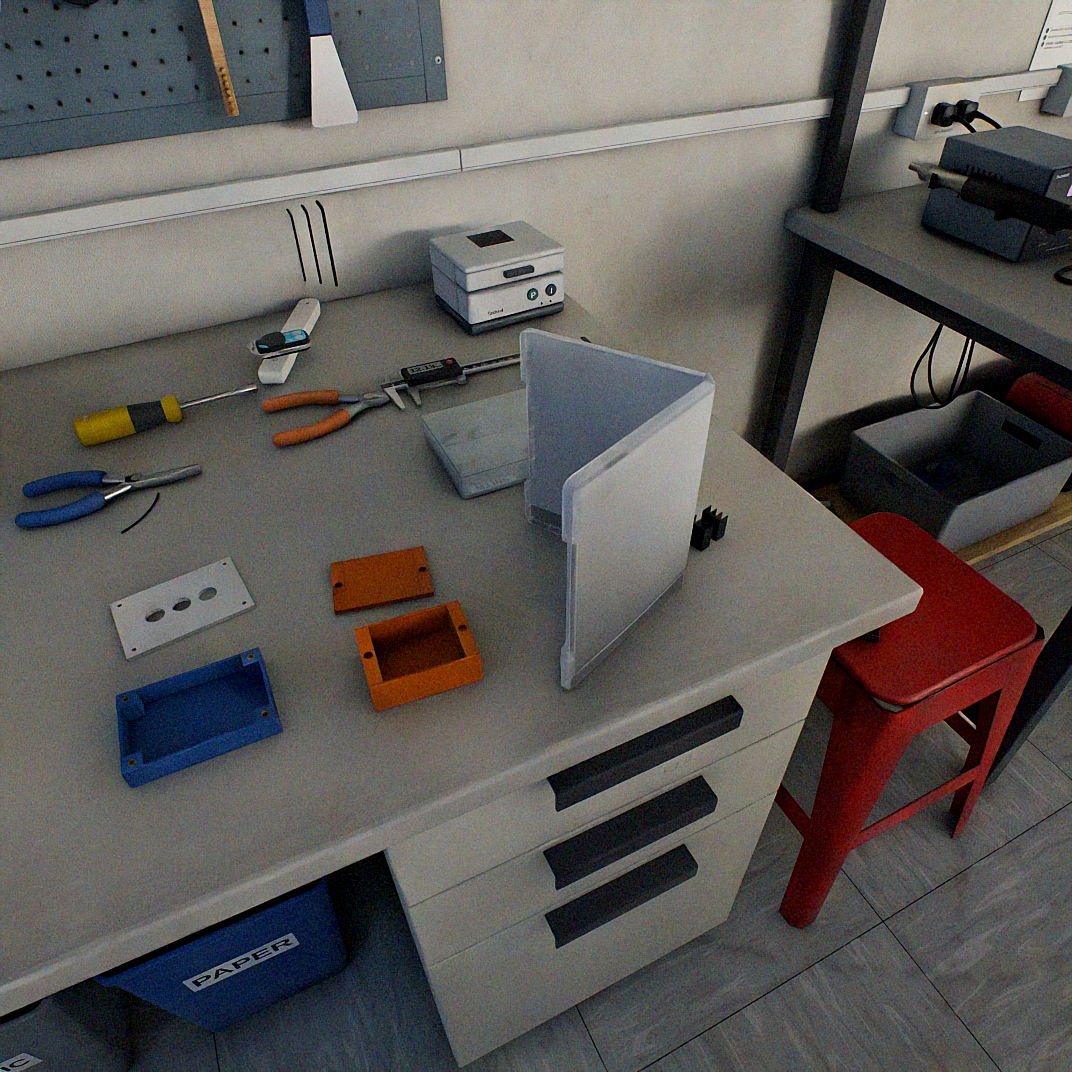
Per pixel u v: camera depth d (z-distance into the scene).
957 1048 0.954
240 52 0.744
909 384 1.597
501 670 0.502
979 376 1.700
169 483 0.661
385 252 0.933
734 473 0.660
